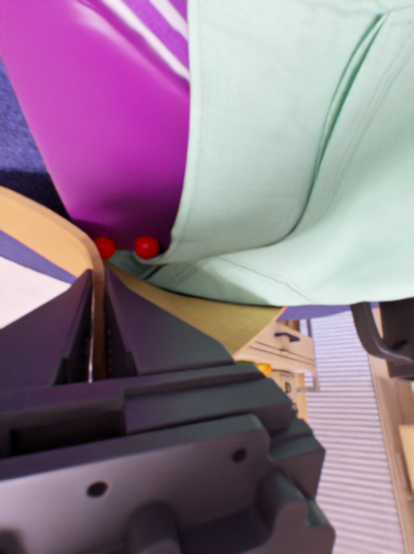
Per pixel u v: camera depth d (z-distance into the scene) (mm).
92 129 95
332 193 136
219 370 59
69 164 109
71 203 131
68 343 64
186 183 98
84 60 76
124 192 123
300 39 97
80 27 70
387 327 233
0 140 165
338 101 114
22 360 56
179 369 59
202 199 104
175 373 56
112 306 88
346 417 1341
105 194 125
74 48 73
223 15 84
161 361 60
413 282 189
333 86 112
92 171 113
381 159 153
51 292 380
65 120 92
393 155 155
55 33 71
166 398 52
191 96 85
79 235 134
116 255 283
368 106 116
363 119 119
